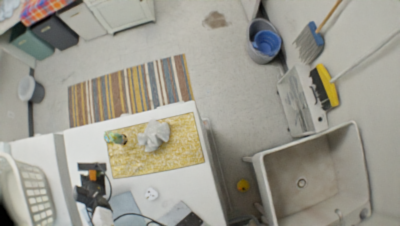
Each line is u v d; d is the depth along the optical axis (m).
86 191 0.599
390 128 0.758
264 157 1.273
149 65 2.015
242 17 2.167
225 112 1.898
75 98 1.922
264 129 1.855
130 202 0.786
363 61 0.898
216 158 1.783
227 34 2.109
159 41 2.091
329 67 1.240
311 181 1.222
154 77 1.981
